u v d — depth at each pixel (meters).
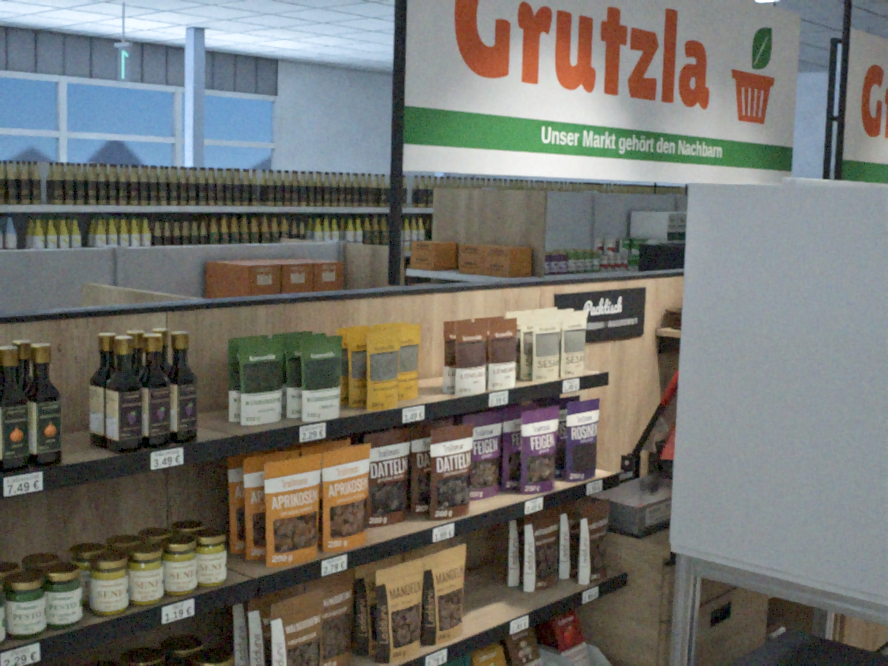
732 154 4.083
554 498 2.935
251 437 2.244
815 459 2.669
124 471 2.036
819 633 3.660
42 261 4.858
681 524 2.919
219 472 2.504
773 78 4.257
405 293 2.873
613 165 3.537
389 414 2.525
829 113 7.273
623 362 3.652
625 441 3.710
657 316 3.776
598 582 3.087
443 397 2.712
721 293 2.798
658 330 3.767
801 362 2.675
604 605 3.225
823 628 3.638
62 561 2.237
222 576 2.185
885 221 2.520
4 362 1.880
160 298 2.585
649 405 3.796
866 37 4.849
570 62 3.322
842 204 2.582
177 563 2.111
